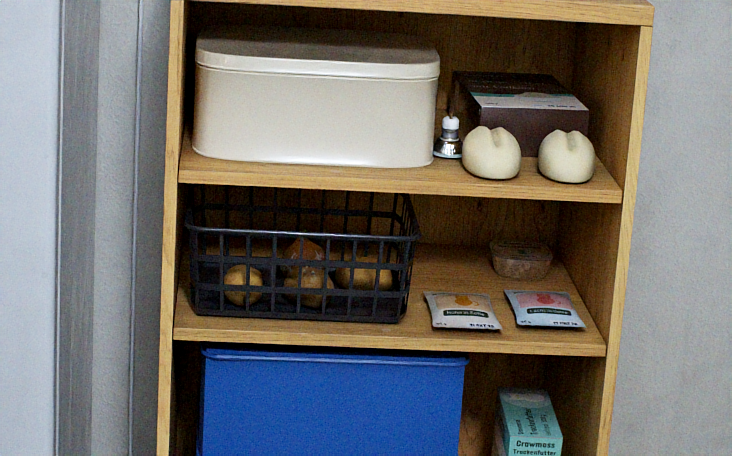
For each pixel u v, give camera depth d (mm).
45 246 1994
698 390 2807
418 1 2161
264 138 2253
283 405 2331
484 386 2746
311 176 2215
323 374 2324
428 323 2338
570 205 2593
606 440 2338
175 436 2647
